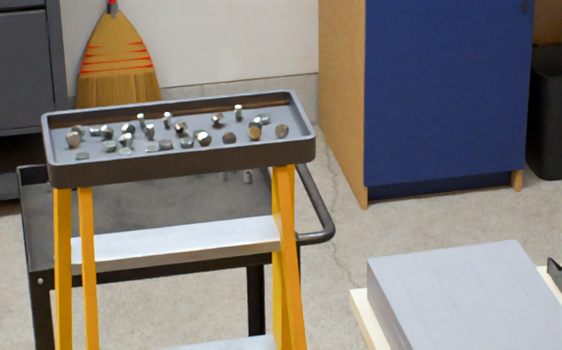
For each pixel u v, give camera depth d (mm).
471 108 4816
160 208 3288
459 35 4692
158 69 5234
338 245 4739
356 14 4708
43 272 2996
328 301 4469
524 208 4923
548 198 4977
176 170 2223
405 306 2858
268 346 2743
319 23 5253
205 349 2737
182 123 2291
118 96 5138
